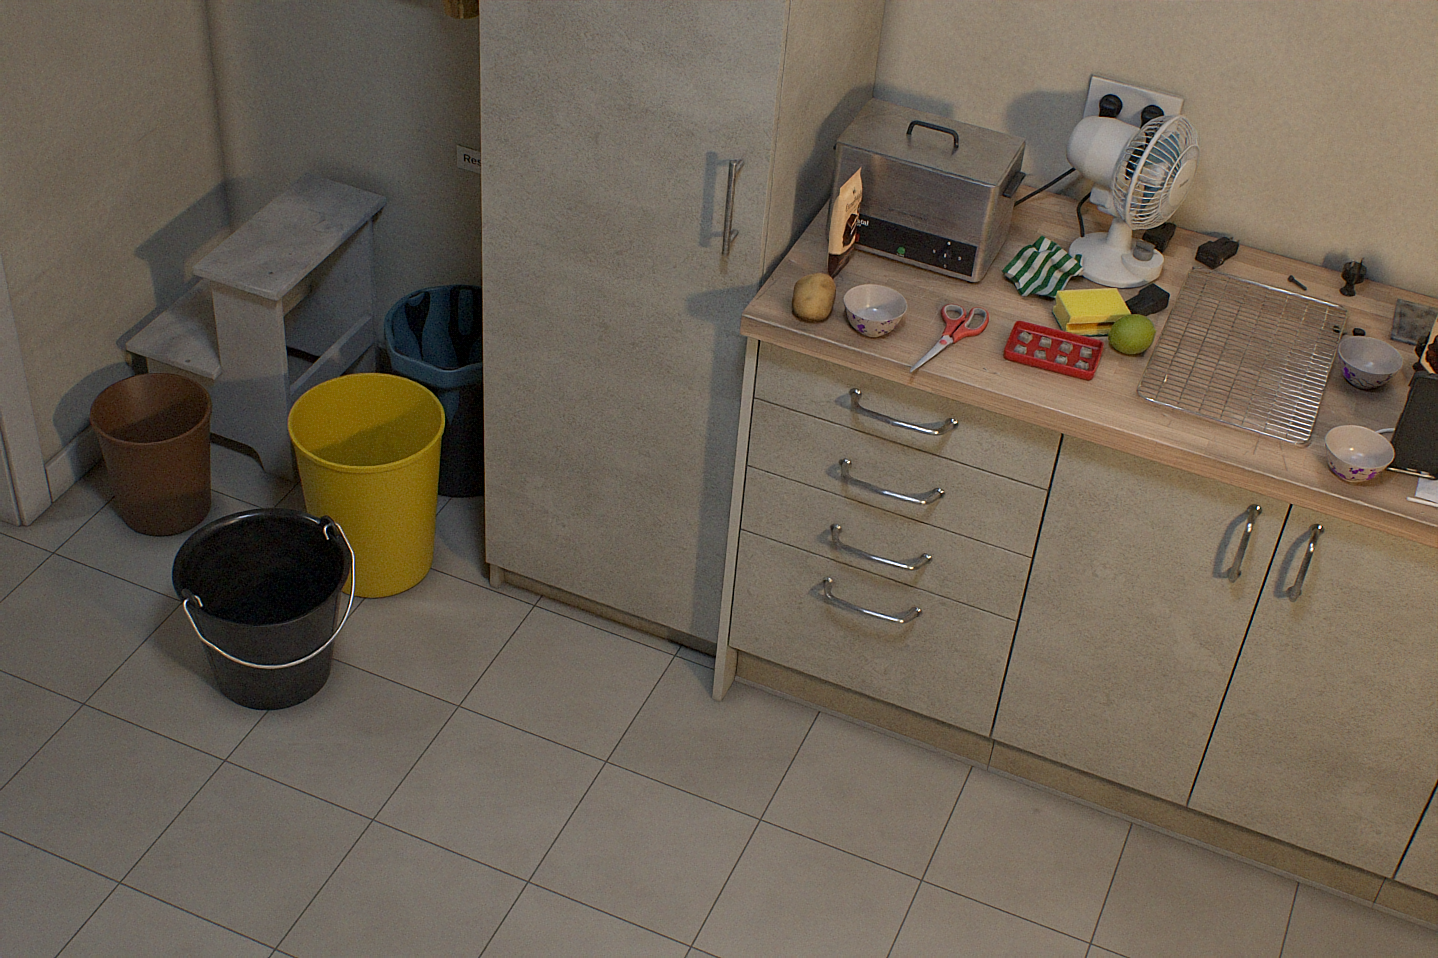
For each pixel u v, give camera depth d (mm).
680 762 3462
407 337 3909
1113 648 3124
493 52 2997
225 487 3944
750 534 3300
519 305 3285
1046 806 3444
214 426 3966
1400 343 3045
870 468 3107
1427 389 2702
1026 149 3309
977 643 3237
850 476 3087
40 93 3464
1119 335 2933
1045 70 3209
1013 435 2954
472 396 3779
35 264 3602
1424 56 2943
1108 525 2982
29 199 3527
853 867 3307
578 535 3561
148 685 3511
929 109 3338
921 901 3261
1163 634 3066
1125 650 3117
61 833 3239
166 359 3862
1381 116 3025
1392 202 3101
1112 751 3259
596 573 3602
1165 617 3044
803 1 2814
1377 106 3019
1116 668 3147
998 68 3241
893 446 3061
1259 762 3143
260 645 3335
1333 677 2981
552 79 2983
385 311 4151
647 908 3209
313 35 3786
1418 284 3166
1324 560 2860
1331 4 2954
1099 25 3124
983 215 2991
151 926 3109
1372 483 2765
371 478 3495
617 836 3321
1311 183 3138
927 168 2984
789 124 2941
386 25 3700
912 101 3343
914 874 3304
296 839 3266
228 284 3663
